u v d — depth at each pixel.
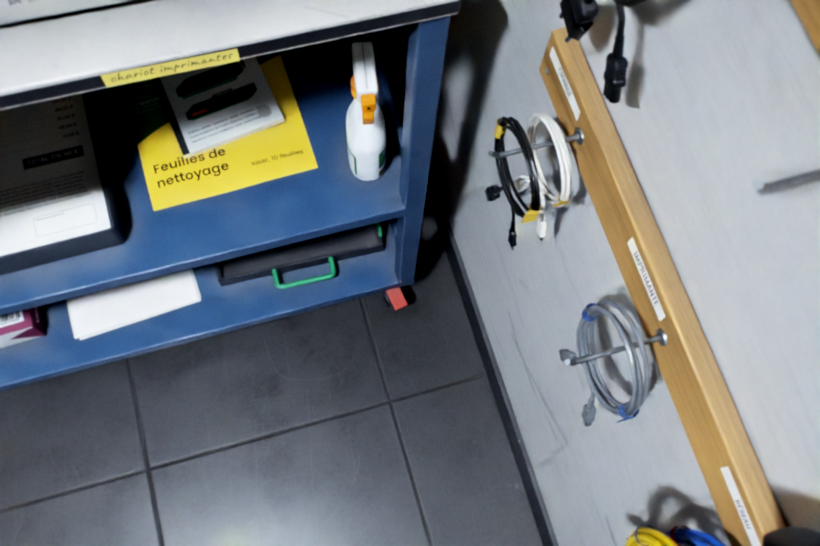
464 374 1.404
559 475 1.118
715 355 0.573
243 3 0.615
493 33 0.883
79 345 1.258
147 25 0.603
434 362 1.408
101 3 0.588
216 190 1.015
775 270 0.472
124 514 1.294
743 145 0.470
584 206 0.750
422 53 0.697
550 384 1.037
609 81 0.502
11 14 0.574
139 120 1.041
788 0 0.399
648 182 0.605
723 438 0.551
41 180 1.002
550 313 0.952
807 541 0.412
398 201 1.027
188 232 0.996
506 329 1.202
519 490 1.341
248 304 1.296
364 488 1.328
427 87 0.754
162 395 1.363
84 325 1.264
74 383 1.361
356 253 1.318
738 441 0.550
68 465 1.315
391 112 1.037
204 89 1.048
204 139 1.023
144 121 1.040
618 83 0.498
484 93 0.981
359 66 0.832
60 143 1.021
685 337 0.574
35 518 1.284
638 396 0.598
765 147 0.450
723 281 0.534
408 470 1.342
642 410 0.741
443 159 1.327
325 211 1.016
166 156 1.022
